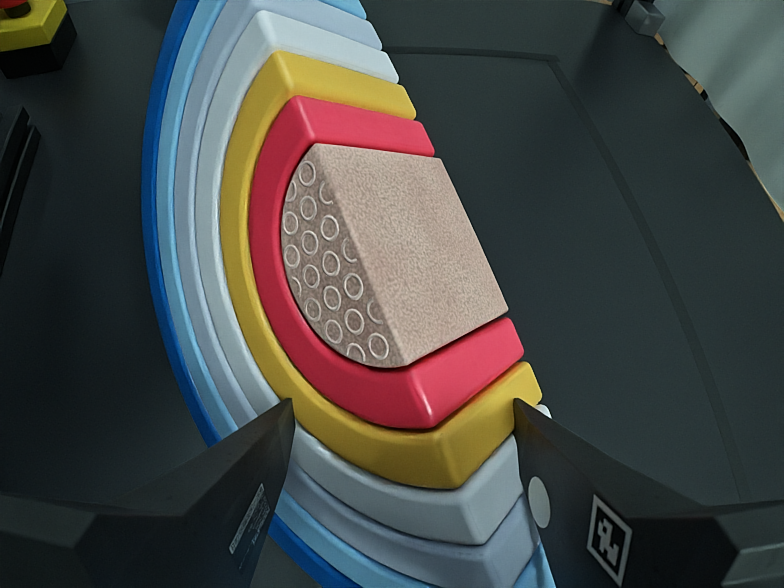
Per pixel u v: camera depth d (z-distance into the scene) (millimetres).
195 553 71
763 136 426
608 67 477
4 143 274
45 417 236
